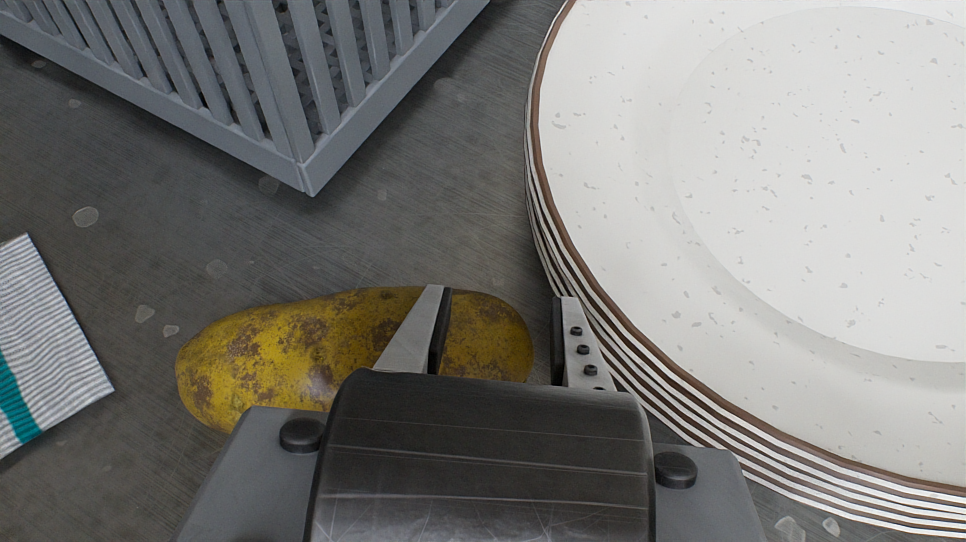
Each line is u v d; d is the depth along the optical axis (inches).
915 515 8.44
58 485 9.93
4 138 12.63
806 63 11.56
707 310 9.12
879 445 8.19
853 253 10.01
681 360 8.62
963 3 11.81
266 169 11.66
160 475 9.97
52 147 12.53
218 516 3.84
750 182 10.56
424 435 3.48
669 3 11.54
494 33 13.60
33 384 10.37
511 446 3.47
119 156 12.42
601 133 10.36
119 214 11.89
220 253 11.54
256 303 11.13
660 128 10.87
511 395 3.76
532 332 10.86
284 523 3.83
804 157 10.74
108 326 10.99
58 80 13.21
